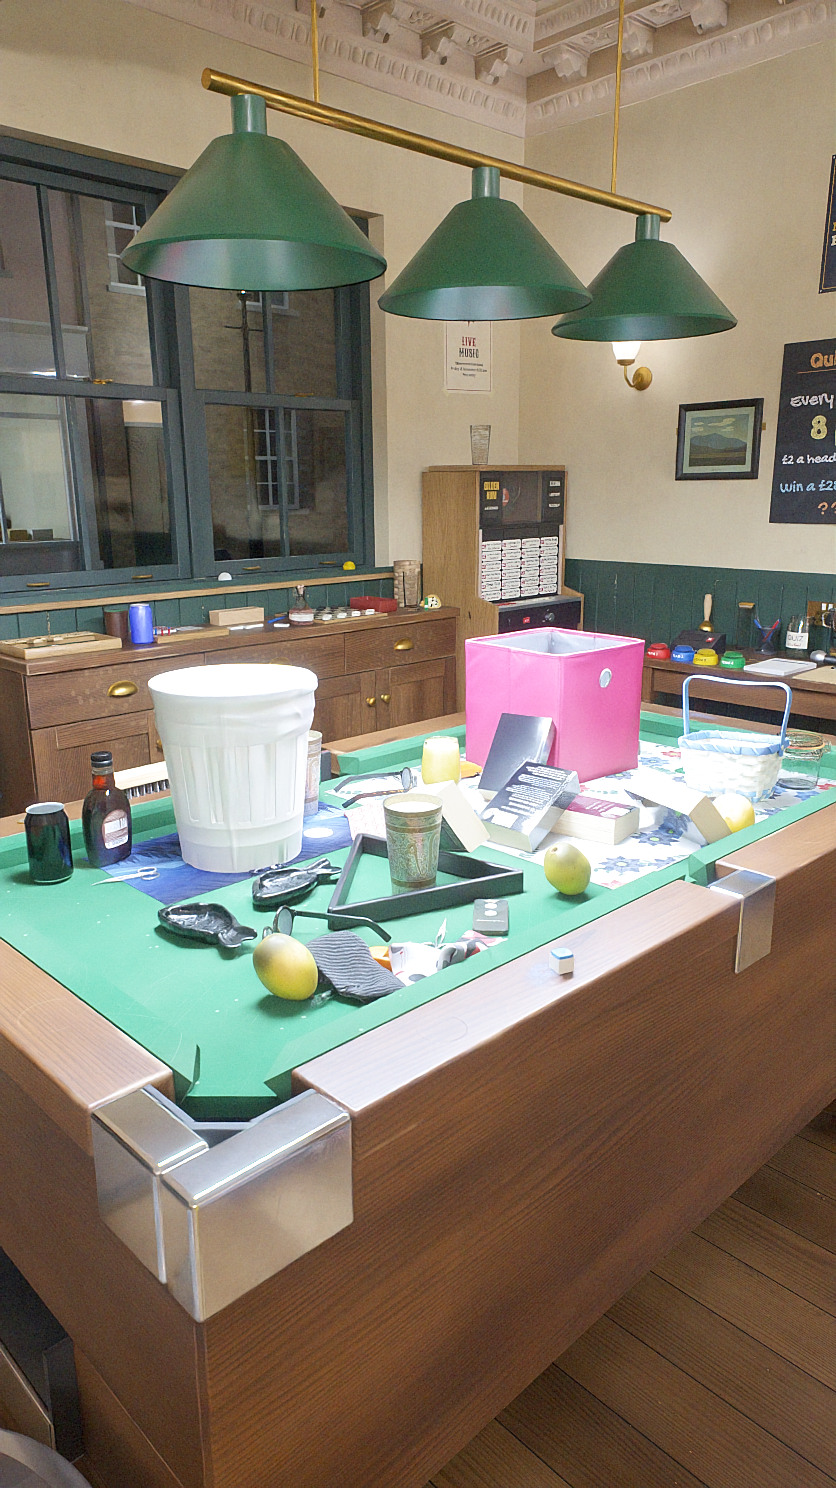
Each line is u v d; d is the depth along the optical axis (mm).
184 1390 932
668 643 4212
